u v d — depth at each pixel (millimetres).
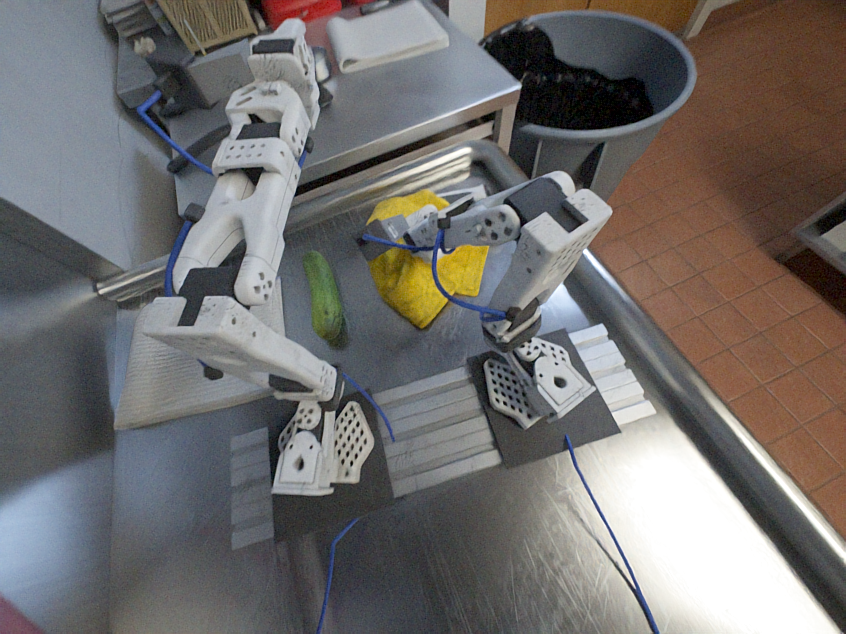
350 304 515
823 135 1710
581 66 1025
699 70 2046
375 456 369
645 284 1437
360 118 605
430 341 474
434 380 407
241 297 195
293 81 278
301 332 502
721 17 2168
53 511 358
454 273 509
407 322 491
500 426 370
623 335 448
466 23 1130
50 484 366
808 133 1729
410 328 486
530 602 335
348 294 524
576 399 307
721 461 372
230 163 229
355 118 607
